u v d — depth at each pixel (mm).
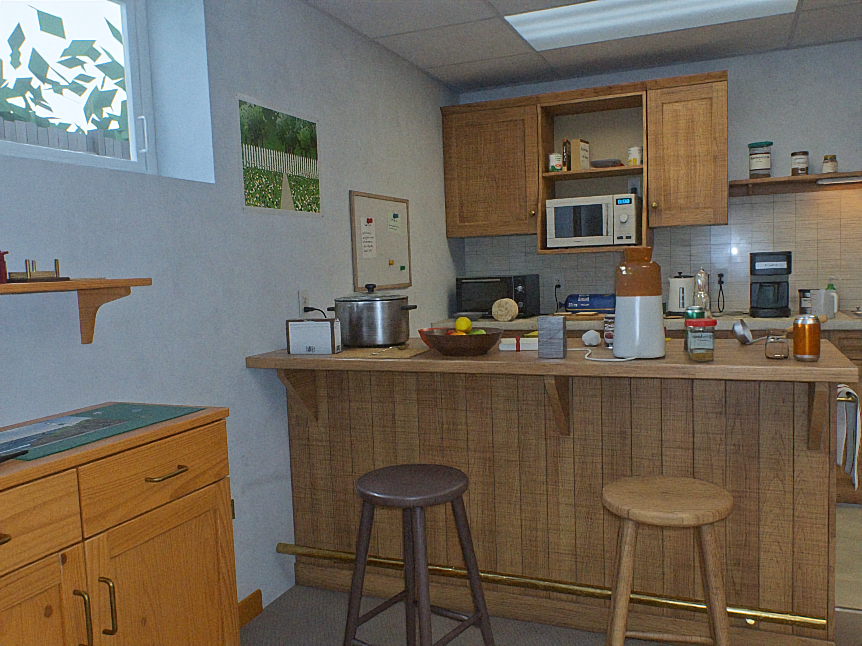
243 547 2549
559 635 2386
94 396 1955
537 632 2411
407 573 2157
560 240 4007
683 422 2232
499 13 3127
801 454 2113
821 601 2130
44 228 1814
